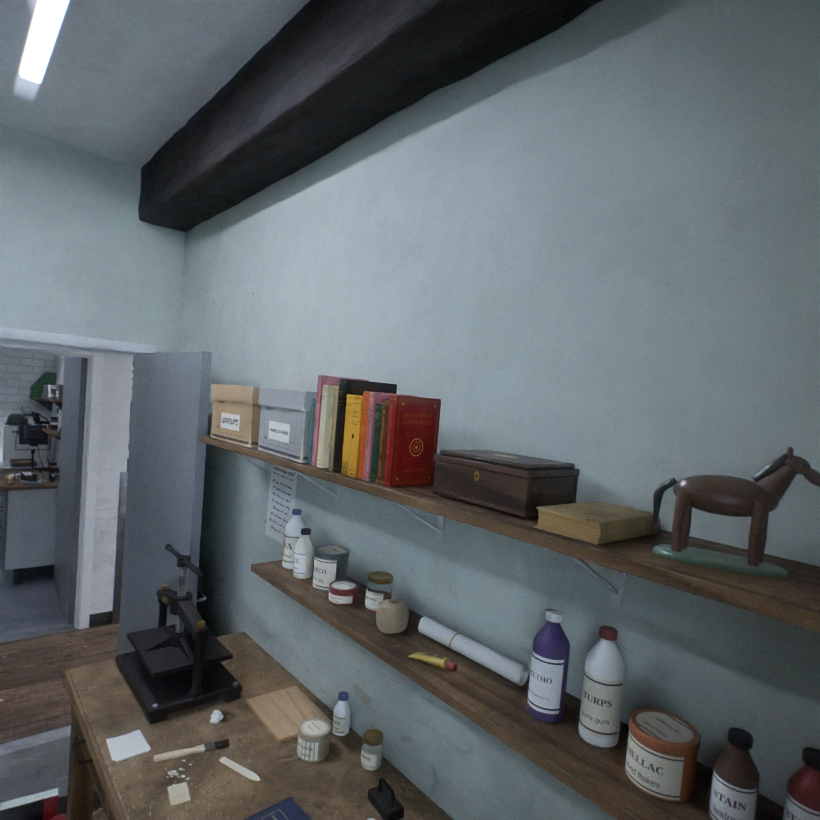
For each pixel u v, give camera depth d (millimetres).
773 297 886
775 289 884
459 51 1316
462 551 1390
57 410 6251
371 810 1389
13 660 3661
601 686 958
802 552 846
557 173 1208
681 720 908
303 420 1532
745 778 769
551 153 1221
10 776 2620
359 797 1431
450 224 1460
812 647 833
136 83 2087
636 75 1075
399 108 1611
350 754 1599
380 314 1682
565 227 1188
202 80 2030
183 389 2355
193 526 2238
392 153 1662
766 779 873
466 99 1429
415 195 1573
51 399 5097
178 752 1530
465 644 1253
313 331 1985
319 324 1955
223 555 2546
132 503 2921
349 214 1830
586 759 928
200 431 2222
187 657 1806
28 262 2654
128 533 2964
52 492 5046
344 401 1384
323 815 1360
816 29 853
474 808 1335
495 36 1256
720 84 957
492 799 1293
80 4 1665
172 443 2445
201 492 2246
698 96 984
